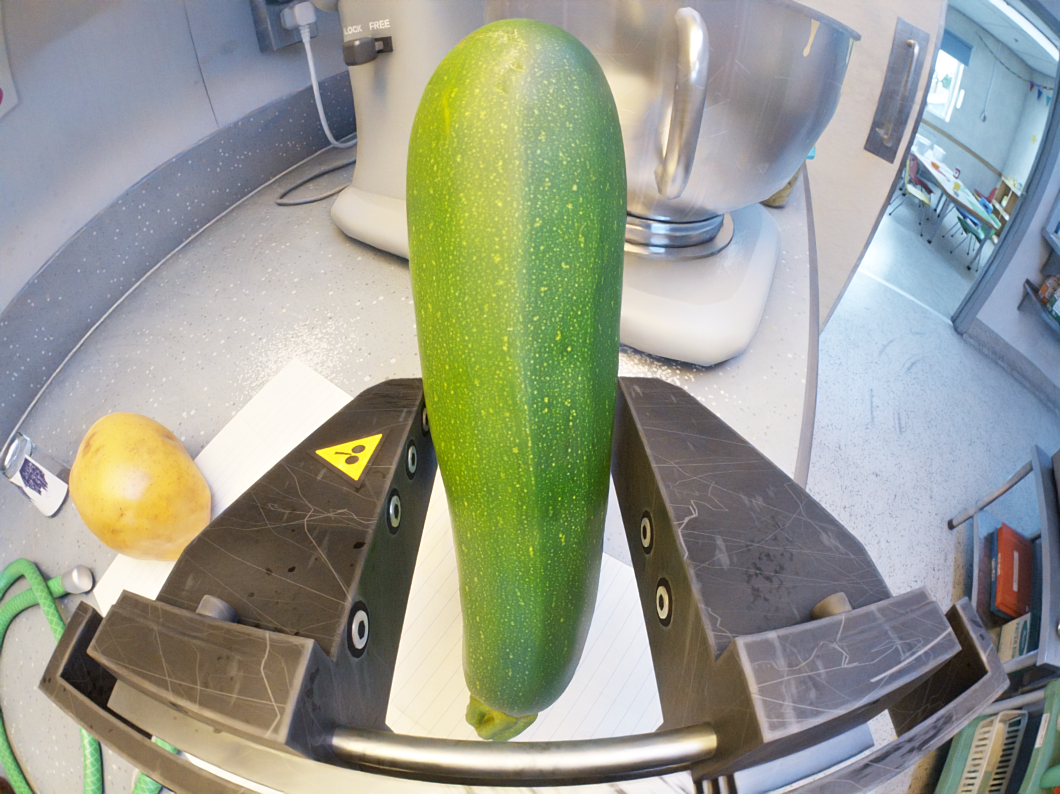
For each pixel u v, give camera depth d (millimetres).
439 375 85
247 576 51
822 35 97
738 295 221
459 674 146
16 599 118
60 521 173
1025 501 925
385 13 192
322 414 223
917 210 2547
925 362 1422
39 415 231
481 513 87
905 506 1039
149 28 194
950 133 2631
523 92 66
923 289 1773
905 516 1019
